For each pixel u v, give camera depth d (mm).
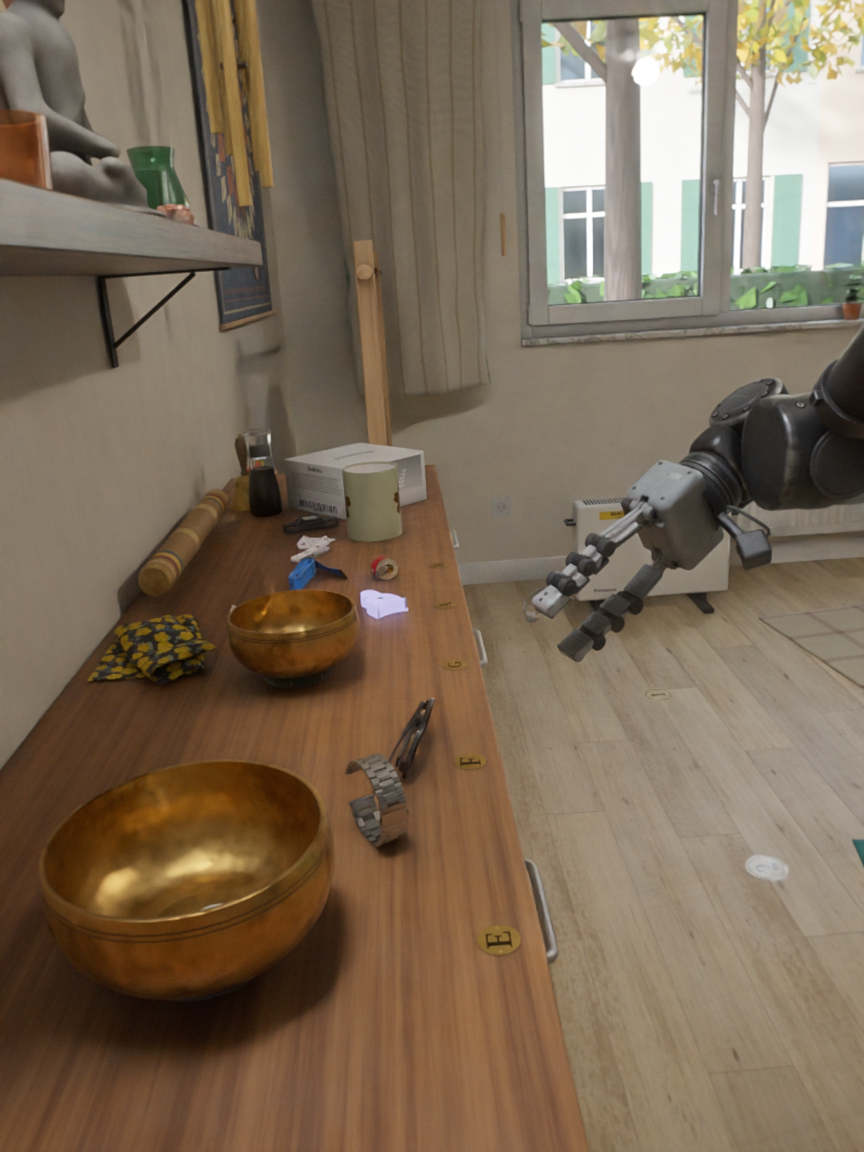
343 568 1461
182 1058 547
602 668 2951
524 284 3536
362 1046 548
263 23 3158
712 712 2619
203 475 1928
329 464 1763
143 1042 560
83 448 1214
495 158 3322
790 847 2000
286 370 3475
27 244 505
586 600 3375
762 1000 1592
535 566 3809
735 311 3596
